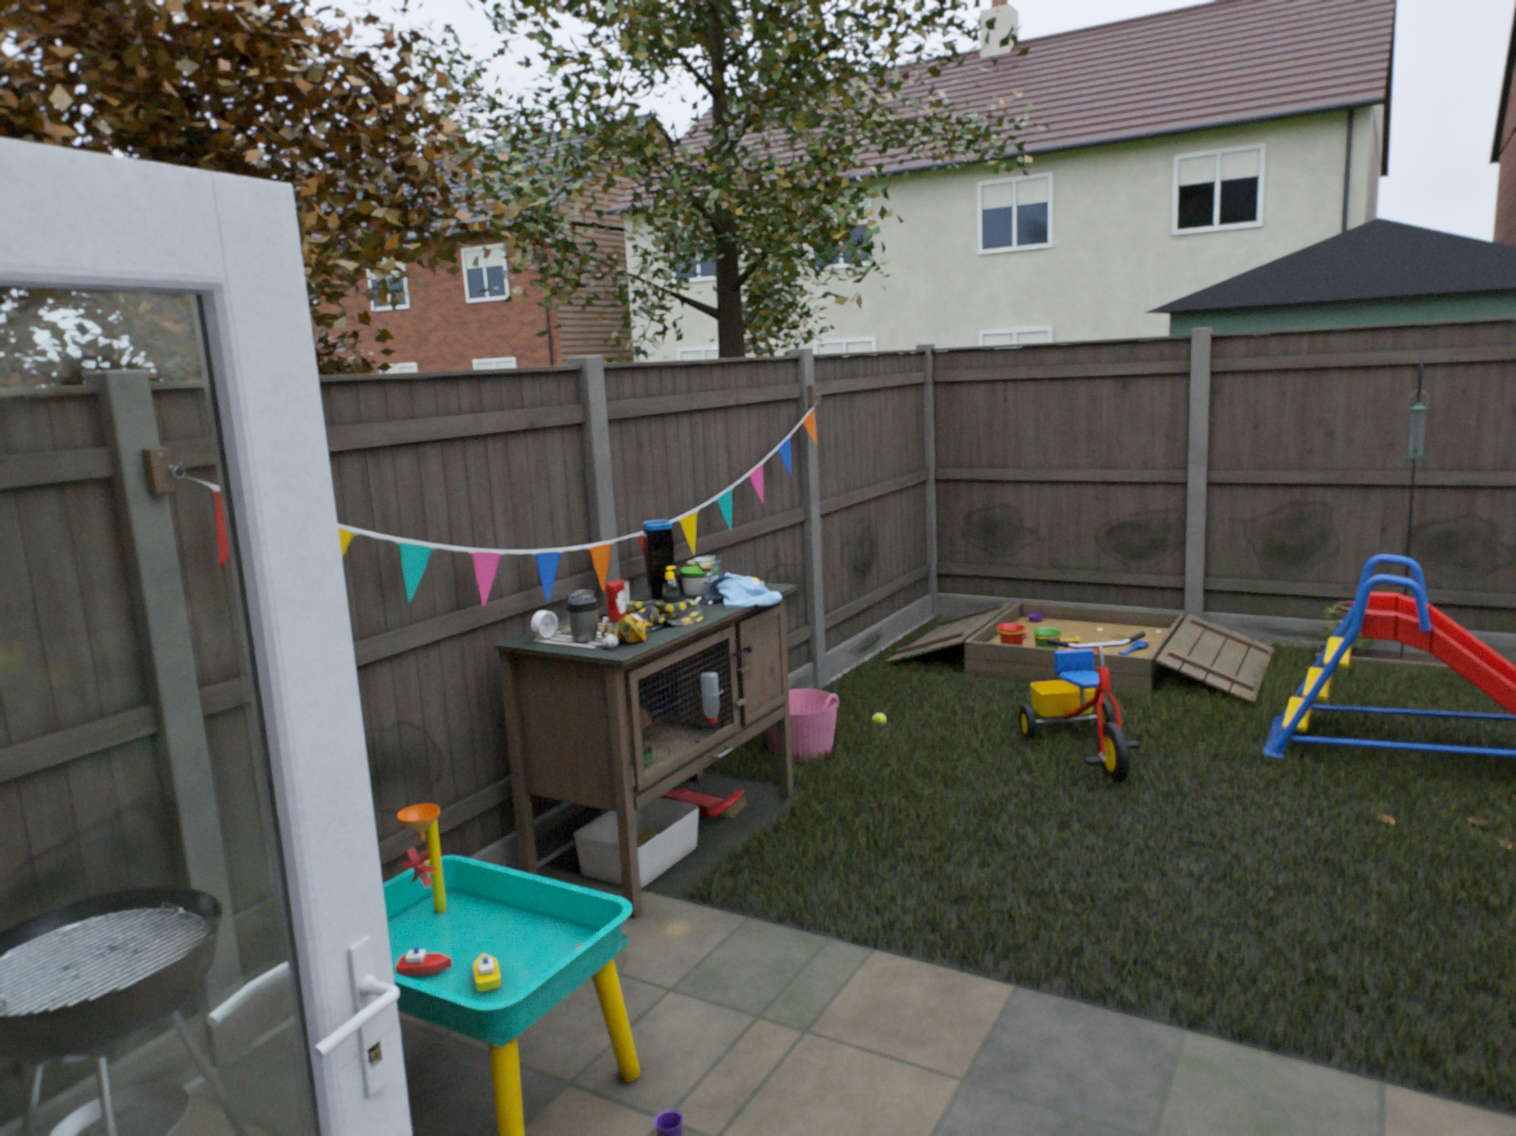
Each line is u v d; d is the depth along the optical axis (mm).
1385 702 5169
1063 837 3948
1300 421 6077
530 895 2862
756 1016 2994
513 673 3634
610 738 3488
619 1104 2671
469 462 3617
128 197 1071
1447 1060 2688
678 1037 2918
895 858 3879
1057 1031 2868
